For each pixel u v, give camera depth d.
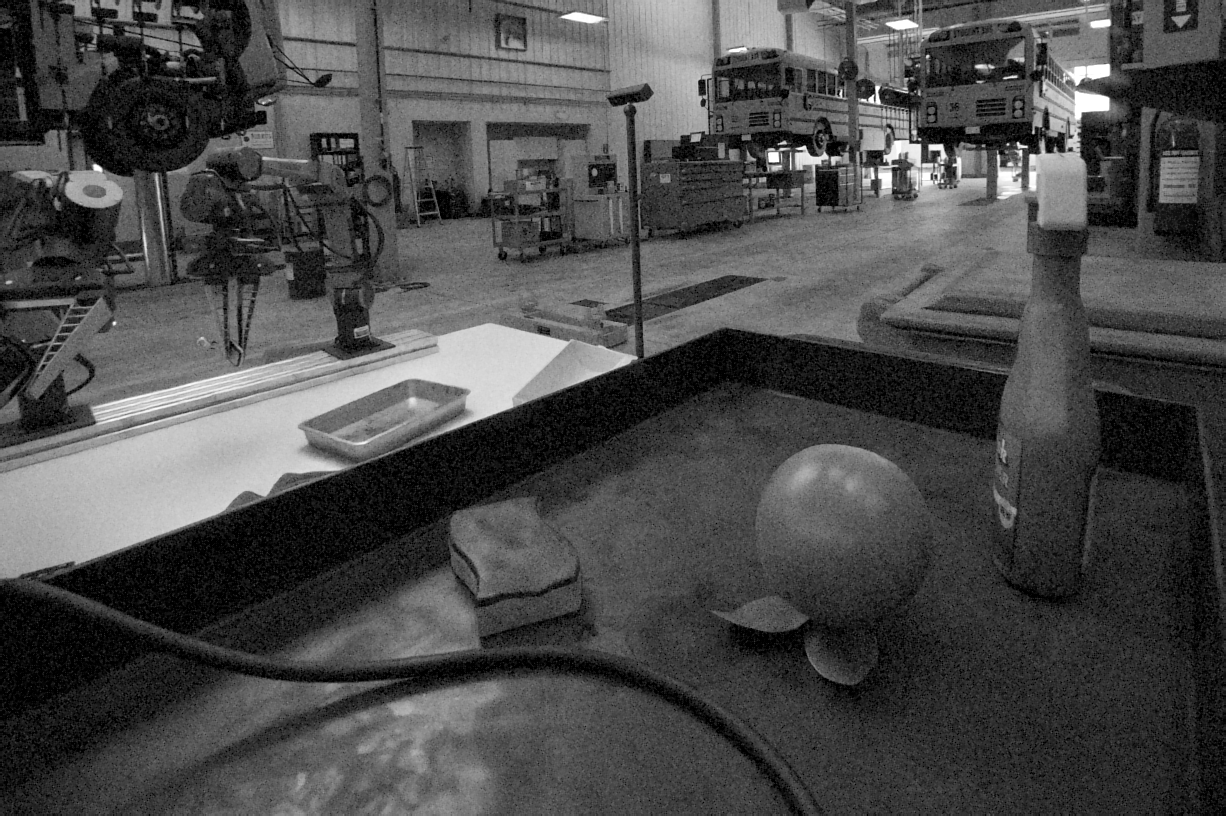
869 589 0.286
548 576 0.354
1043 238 0.353
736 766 0.253
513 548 0.383
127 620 0.271
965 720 0.267
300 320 4.859
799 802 0.228
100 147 7.025
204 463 0.898
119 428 0.986
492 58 15.579
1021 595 0.345
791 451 0.555
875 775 0.244
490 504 0.437
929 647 0.313
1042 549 0.336
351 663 0.299
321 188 1.212
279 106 11.725
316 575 0.390
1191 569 0.348
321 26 12.290
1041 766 0.241
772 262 6.824
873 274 5.860
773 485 0.335
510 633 0.340
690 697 0.283
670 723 0.277
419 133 15.114
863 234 8.927
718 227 10.695
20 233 0.892
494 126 16.822
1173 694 0.269
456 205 15.246
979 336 0.804
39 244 0.917
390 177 6.355
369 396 1.076
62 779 0.246
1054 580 0.335
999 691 0.281
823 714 0.277
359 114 13.034
